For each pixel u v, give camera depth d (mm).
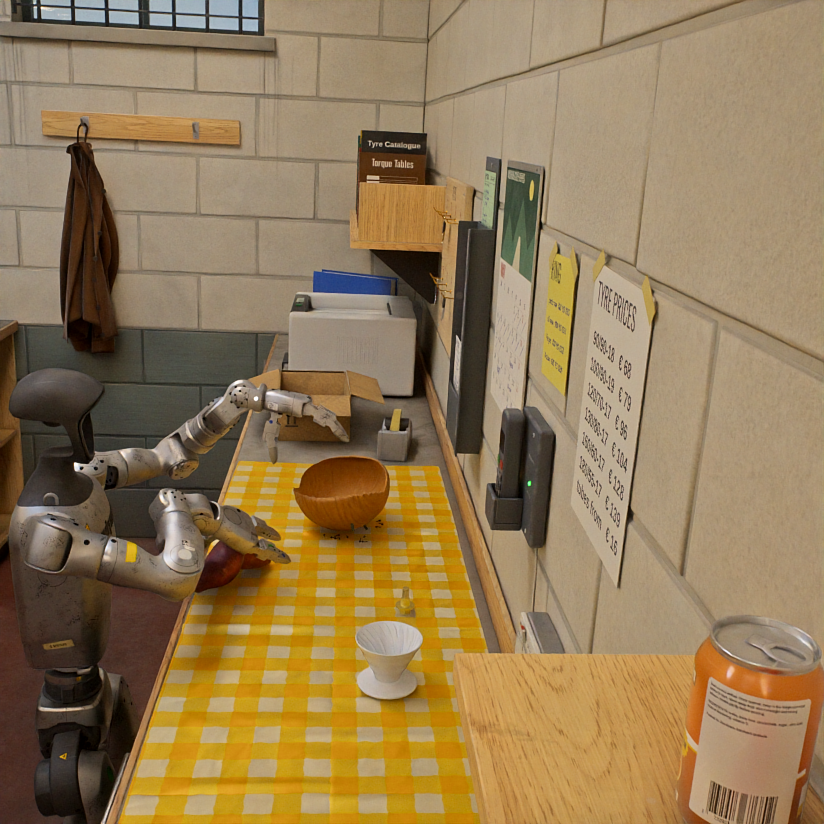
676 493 809
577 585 1131
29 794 2471
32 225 3615
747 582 666
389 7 3476
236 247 3689
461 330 2021
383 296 3250
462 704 634
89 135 3515
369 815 1156
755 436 660
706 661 491
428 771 1241
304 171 3624
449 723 1344
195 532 1485
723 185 727
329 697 1391
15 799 2450
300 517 2025
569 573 1171
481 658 680
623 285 966
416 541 1936
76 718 1565
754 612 653
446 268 2475
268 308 3766
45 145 3534
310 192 3647
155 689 1391
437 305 2899
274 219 3671
